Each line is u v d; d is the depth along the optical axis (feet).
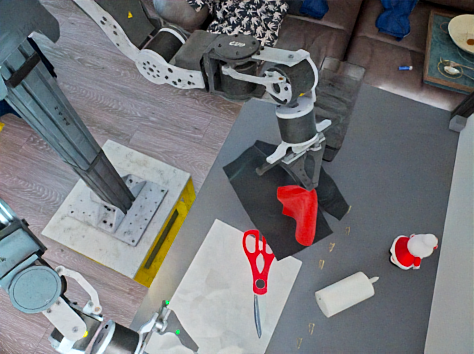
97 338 1.702
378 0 4.767
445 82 3.884
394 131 2.781
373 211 2.478
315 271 2.287
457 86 3.875
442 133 2.780
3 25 1.292
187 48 1.594
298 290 2.233
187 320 2.144
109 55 6.244
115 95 5.852
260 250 2.317
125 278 4.542
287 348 2.085
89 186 2.787
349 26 4.604
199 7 4.289
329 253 2.341
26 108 1.728
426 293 2.236
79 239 3.200
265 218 2.413
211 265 2.293
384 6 4.584
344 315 2.171
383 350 2.088
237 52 1.463
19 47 1.517
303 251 2.344
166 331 1.788
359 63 4.247
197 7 4.280
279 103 1.603
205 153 5.384
